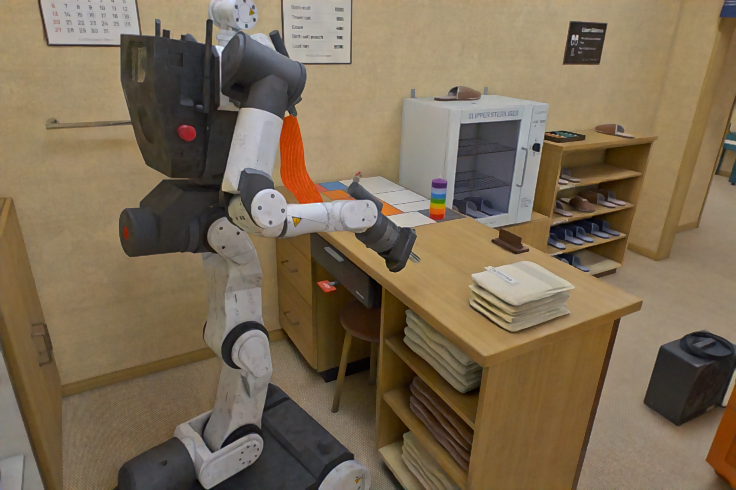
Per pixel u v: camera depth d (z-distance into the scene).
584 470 1.837
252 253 1.298
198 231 1.207
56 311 1.982
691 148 3.291
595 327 1.332
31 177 1.781
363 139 2.386
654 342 2.630
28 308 1.643
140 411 2.051
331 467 1.583
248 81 0.979
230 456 1.451
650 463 1.877
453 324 1.223
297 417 1.774
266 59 0.971
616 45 3.008
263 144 0.981
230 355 1.372
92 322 2.066
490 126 2.594
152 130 1.095
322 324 2.121
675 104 3.310
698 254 3.737
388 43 2.274
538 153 2.457
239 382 1.449
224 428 1.489
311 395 2.171
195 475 1.444
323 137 2.281
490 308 1.231
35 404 1.442
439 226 1.842
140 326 2.173
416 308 1.323
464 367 1.328
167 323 2.230
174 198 1.147
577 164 3.207
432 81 2.461
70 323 2.025
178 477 1.382
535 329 1.213
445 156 2.204
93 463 1.802
